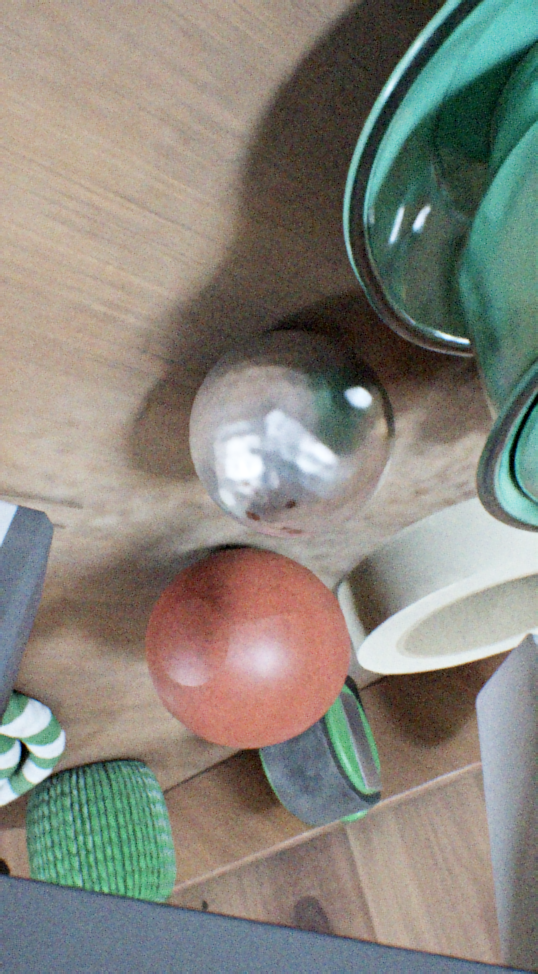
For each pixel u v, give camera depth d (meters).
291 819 0.484
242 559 0.245
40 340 0.165
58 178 0.134
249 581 0.236
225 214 0.150
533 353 0.103
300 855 0.512
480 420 0.239
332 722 0.371
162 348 0.177
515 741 0.136
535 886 0.120
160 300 0.164
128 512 0.232
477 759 0.408
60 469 0.206
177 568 0.271
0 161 0.129
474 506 0.283
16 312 0.157
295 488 0.159
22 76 0.119
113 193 0.140
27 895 0.070
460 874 0.436
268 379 0.158
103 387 0.183
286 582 0.241
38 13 0.112
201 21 0.118
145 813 0.443
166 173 0.139
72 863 0.421
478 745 0.409
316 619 0.239
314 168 0.146
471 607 0.363
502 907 0.127
